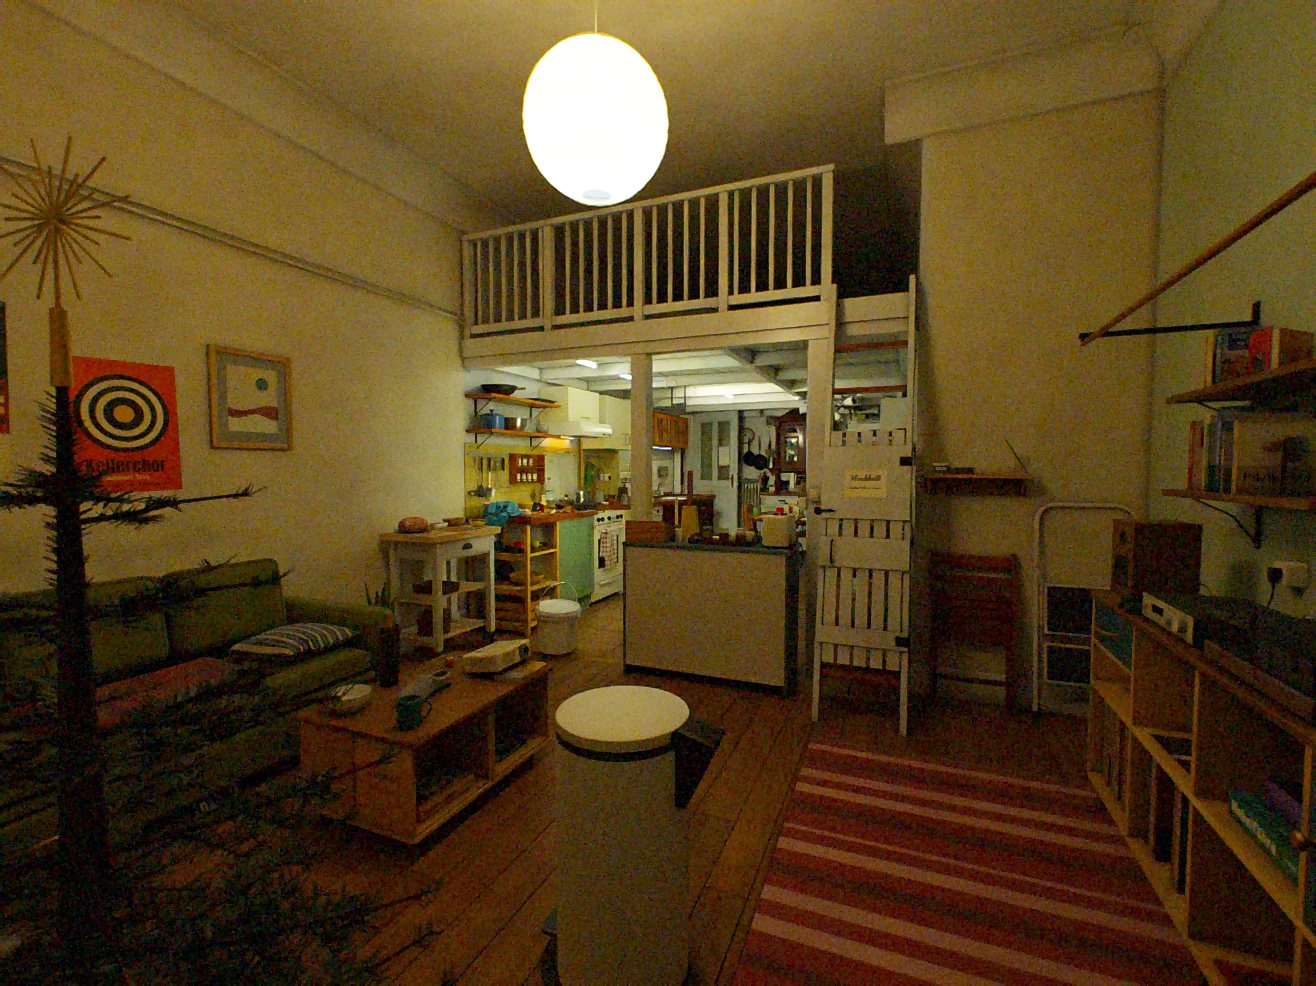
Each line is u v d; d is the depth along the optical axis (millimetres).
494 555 4613
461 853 1997
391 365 4010
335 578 3649
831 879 1863
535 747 2568
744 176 4185
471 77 3123
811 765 2575
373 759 1987
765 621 3364
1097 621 2234
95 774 557
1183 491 2020
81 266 2505
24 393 2351
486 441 4927
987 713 3136
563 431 5535
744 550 3382
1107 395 3007
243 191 3104
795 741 2814
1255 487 1711
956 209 3236
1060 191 3046
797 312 3594
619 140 1883
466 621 4311
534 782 2447
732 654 3451
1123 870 1906
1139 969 1530
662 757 1386
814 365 3590
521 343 4395
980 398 3231
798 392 6715
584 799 1377
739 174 4156
